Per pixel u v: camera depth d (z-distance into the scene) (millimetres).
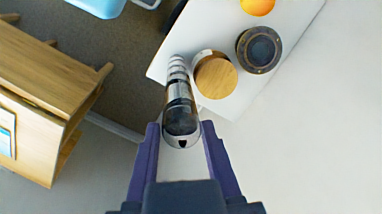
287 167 305
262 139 393
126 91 1224
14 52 525
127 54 1115
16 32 617
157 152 161
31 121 457
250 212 86
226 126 544
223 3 365
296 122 332
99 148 1065
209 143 156
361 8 278
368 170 187
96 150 1039
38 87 490
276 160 334
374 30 242
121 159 1104
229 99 470
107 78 1168
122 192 922
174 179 684
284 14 384
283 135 347
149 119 1339
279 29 400
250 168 384
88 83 673
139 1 796
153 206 67
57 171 651
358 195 184
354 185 195
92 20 992
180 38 391
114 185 927
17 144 486
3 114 429
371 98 218
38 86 493
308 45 382
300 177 274
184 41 395
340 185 212
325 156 252
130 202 100
